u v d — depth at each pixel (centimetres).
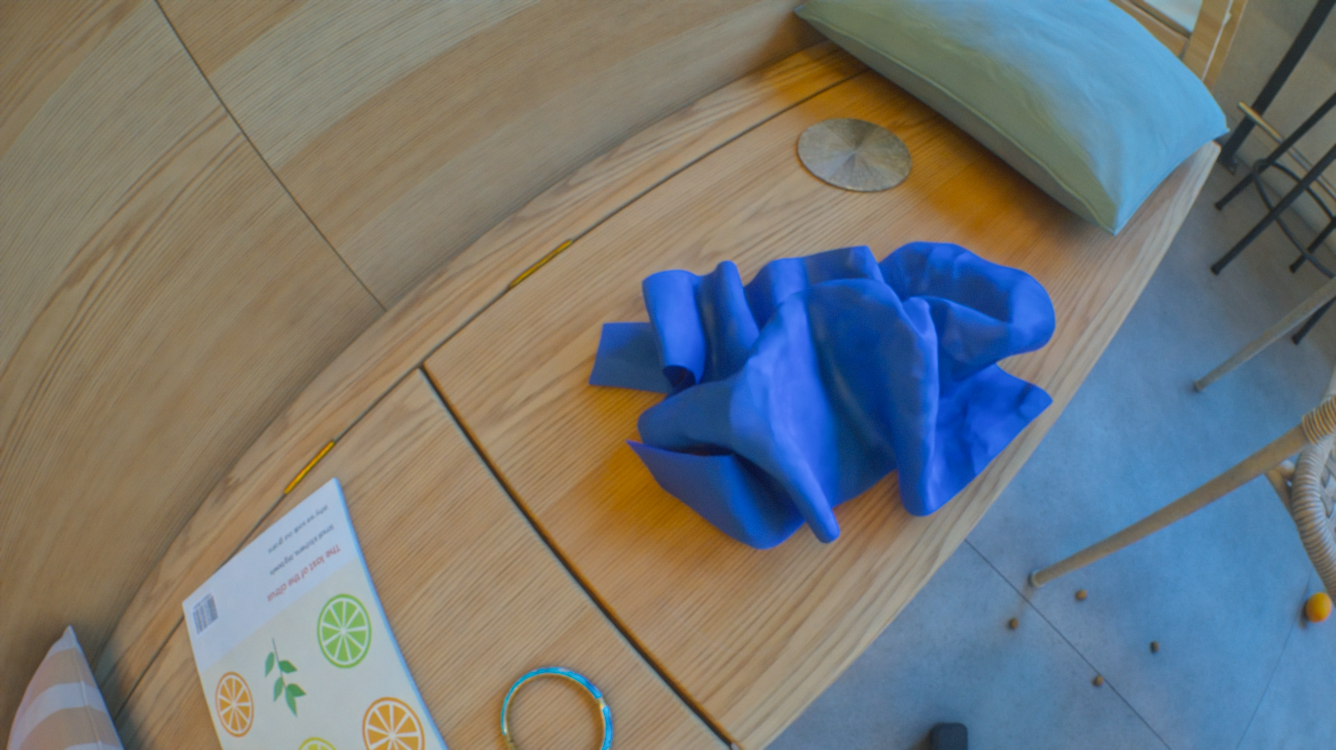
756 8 43.6
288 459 35.3
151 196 17.9
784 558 33.1
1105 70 34.7
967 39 37.7
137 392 23.7
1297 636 67.5
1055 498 78.5
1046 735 65.7
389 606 31.6
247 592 30.7
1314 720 60.9
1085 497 78.5
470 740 28.7
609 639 31.3
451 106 31.6
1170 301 93.1
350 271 34.7
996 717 67.2
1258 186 79.4
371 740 27.7
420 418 36.4
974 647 70.9
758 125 47.6
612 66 39.0
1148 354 88.2
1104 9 37.9
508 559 32.9
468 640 31.0
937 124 47.8
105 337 19.5
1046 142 36.9
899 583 32.5
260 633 29.7
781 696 30.2
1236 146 107.3
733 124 47.1
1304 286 98.2
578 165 45.0
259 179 23.9
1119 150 34.3
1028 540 76.2
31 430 16.1
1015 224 43.0
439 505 34.1
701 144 46.0
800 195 43.5
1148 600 72.1
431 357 38.3
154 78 13.7
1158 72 35.7
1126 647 69.7
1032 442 35.7
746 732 29.4
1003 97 37.7
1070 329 39.1
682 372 37.5
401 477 34.8
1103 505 77.9
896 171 44.4
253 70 18.7
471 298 40.1
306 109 23.4
